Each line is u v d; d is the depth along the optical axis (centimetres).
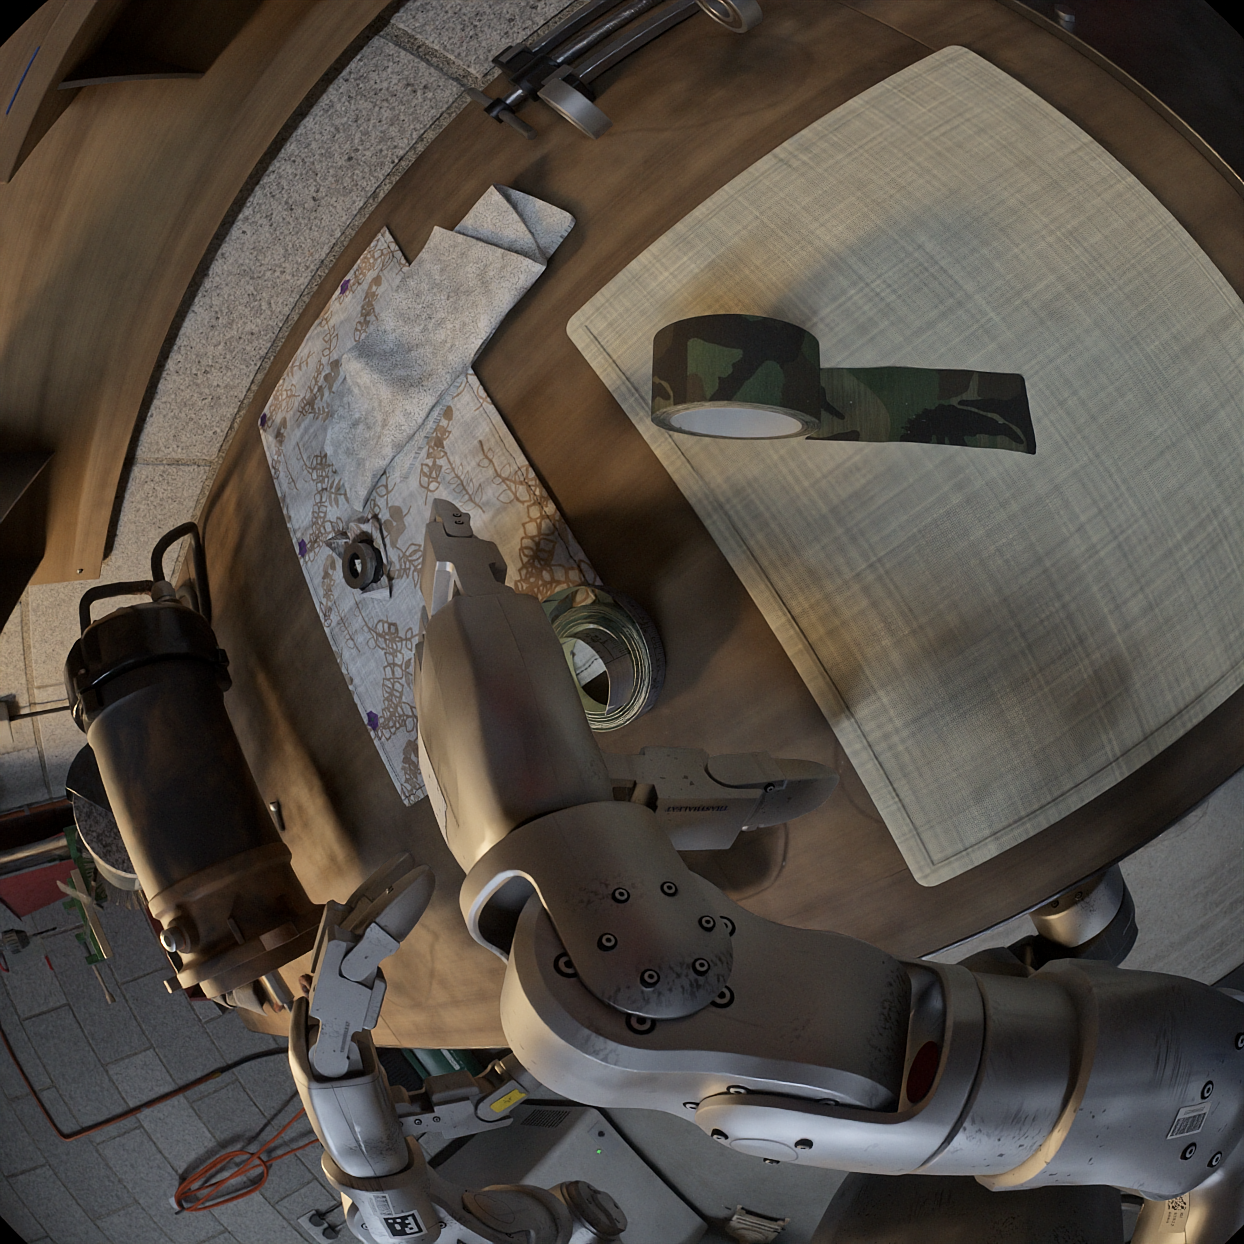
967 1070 8.0
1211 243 10.8
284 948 31.1
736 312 22.7
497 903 14.8
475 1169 129.4
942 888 21.3
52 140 10.2
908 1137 7.6
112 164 15.5
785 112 20.0
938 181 17.1
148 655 32.5
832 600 22.4
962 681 20.1
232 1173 84.4
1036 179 14.7
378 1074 16.7
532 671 15.8
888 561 21.1
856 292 20.1
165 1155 76.2
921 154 17.1
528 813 13.6
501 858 12.4
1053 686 18.2
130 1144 69.2
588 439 27.5
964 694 20.1
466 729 14.7
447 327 29.5
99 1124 65.5
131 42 8.6
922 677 20.9
